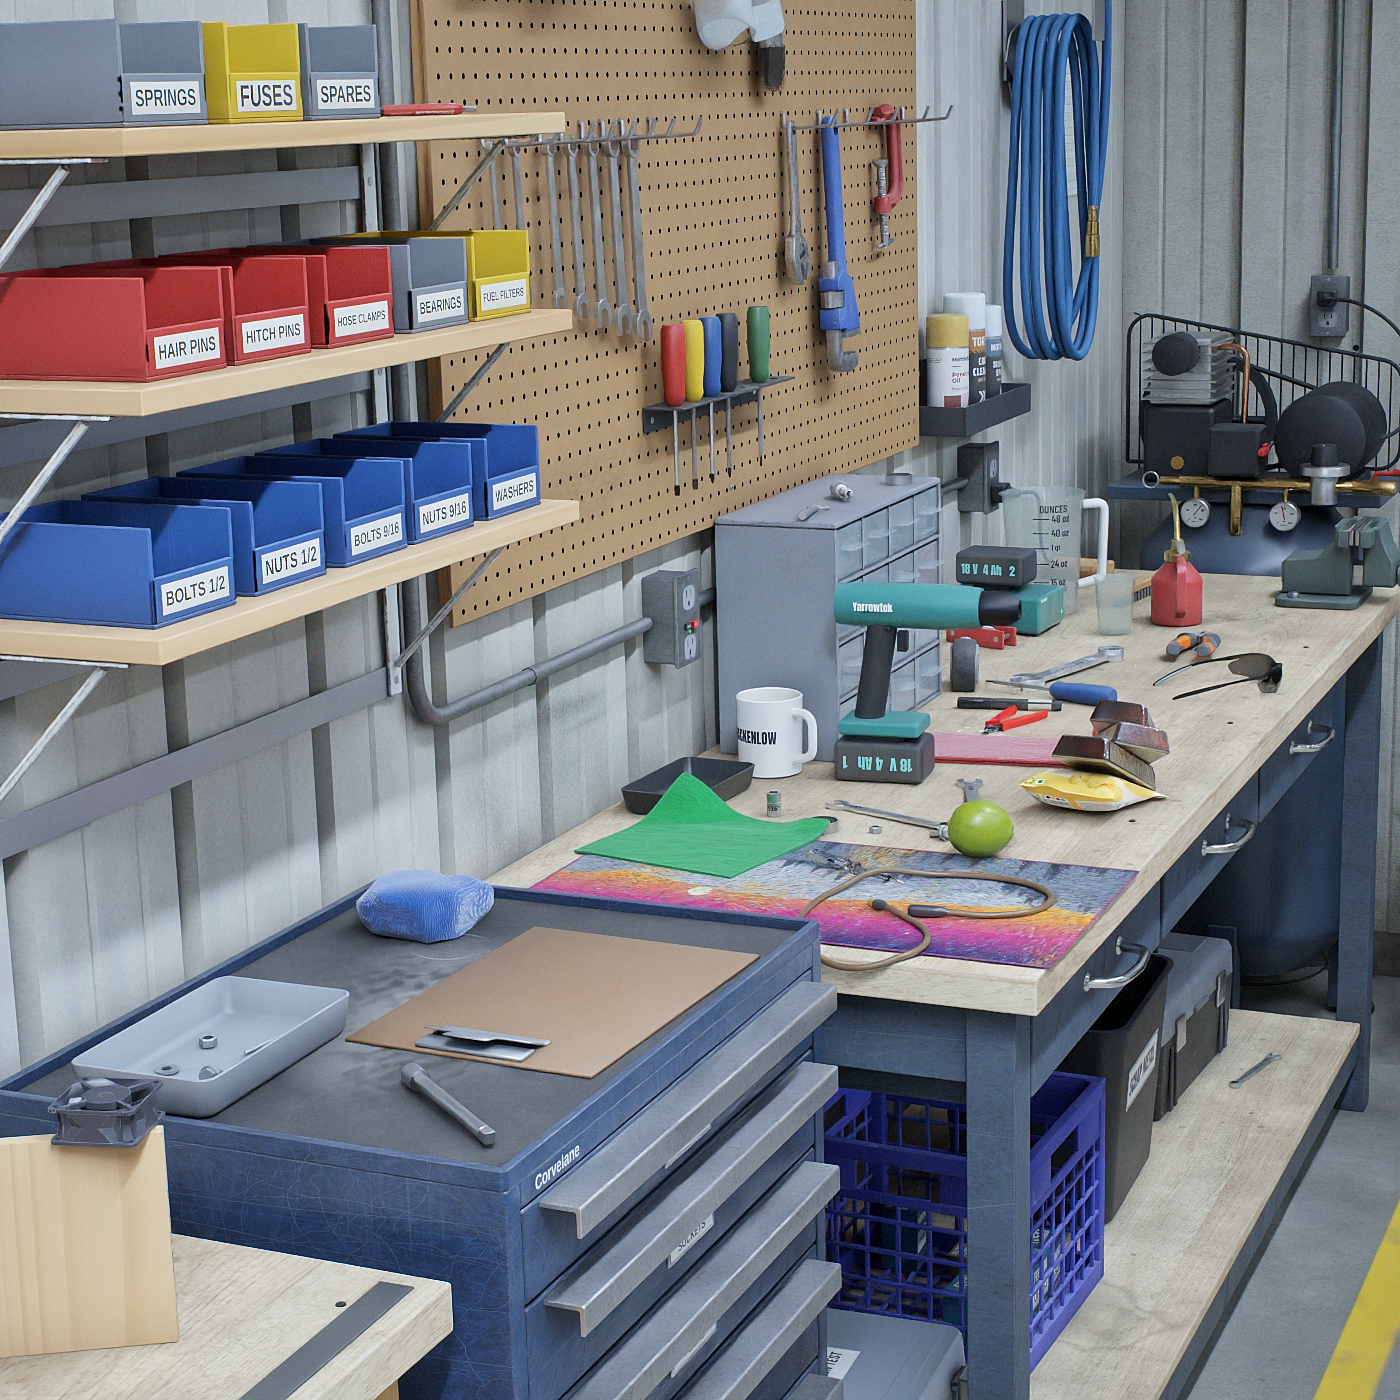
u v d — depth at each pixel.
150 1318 1.774
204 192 2.266
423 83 2.574
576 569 2.928
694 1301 2.151
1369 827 4.358
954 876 2.768
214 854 2.355
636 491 3.058
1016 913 2.631
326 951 2.403
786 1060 2.367
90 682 1.939
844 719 3.173
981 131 4.238
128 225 2.179
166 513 2.031
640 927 2.447
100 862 2.201
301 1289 1.855
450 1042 2.140
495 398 2.729
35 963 2.133
